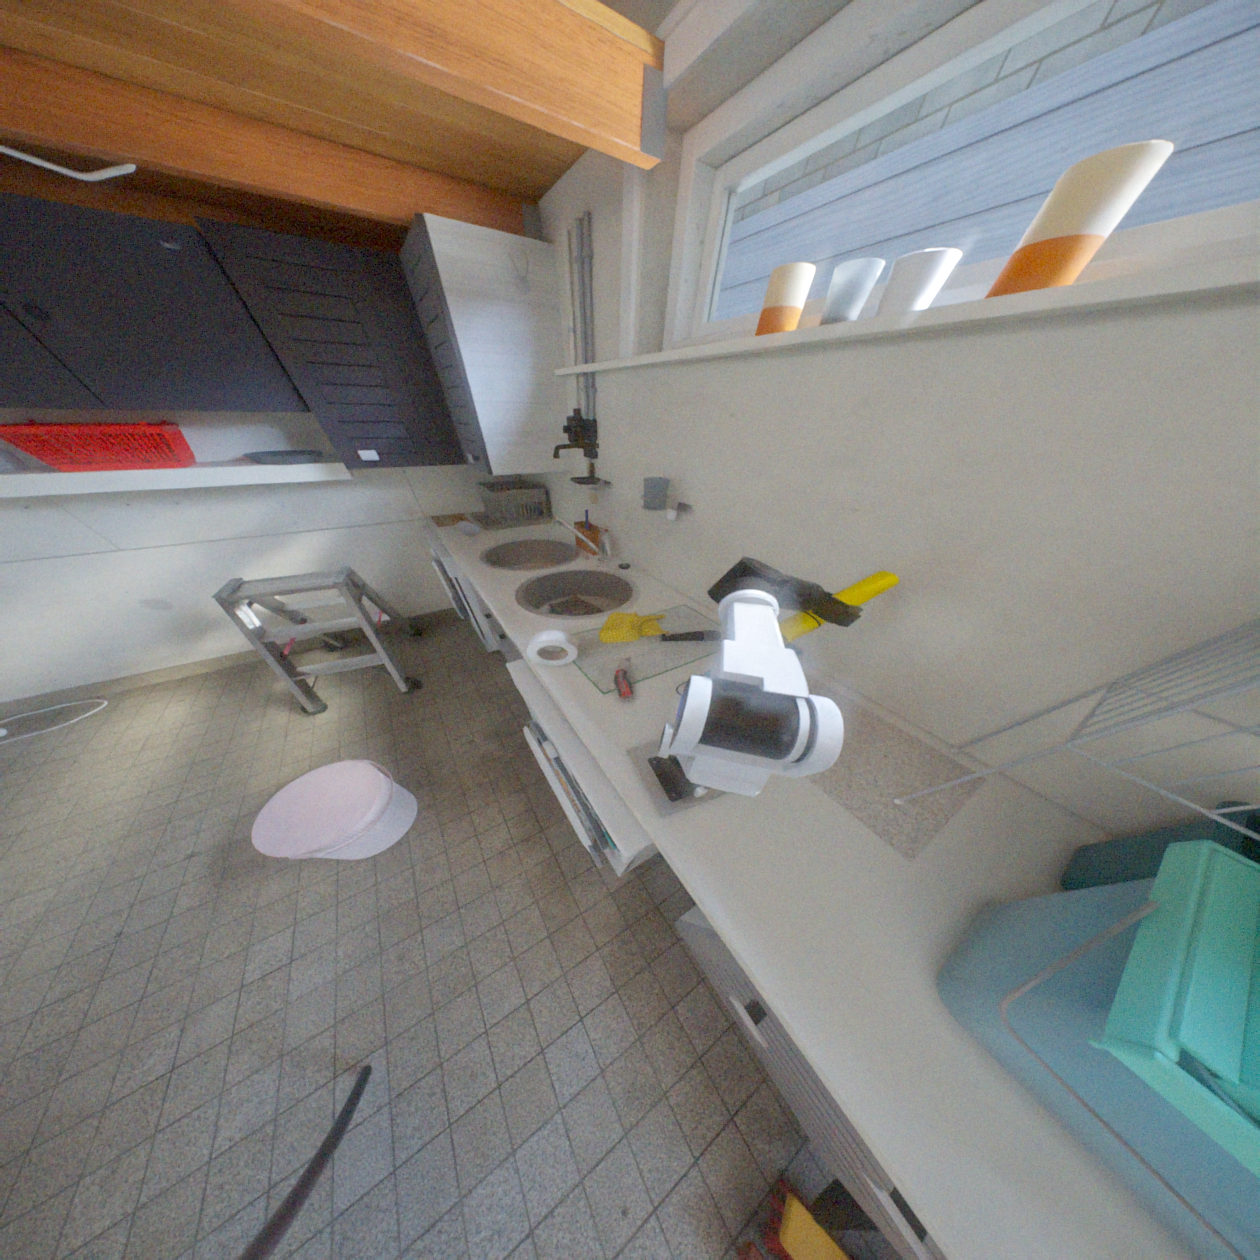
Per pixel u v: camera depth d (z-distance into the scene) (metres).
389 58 0.426
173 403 0.995
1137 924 0.260
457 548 1.413
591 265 0.820
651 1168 0.656
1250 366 0.284
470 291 0.880
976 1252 0.241
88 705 1.613
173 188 0.856
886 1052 0.316
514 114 0.503
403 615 2.161
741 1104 0.720
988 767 0.577
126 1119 0.689
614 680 0.720
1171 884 0.258
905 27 0.402
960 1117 0.287
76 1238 0.591
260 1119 0.692
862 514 0.573
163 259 0.834
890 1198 0.295
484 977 0.872
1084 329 0.337
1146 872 0.360
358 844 0.986
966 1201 0.256
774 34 0.452
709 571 0.954
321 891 1.018
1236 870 0.250
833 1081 0.301
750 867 0.442
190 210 0.914
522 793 1.290
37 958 0.884
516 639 0.866
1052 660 0.460
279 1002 0.828
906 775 0.560
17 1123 0.683
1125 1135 0.230
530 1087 0.732
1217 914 0.227
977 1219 0.251
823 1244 0.555
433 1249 0.589
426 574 2.036
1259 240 0.297
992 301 0.352
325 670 1.502
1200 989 0.197
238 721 1.551
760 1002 0.471
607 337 0.882
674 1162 0.662
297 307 0.952
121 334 0.878
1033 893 0.424
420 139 0.678
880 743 0.613
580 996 0.847
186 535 1.405
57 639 1.446
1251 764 0.368
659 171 0.636
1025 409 0.388
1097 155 0.291
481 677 1.839
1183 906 0.238
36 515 1.184
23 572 1.264
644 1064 0.761
